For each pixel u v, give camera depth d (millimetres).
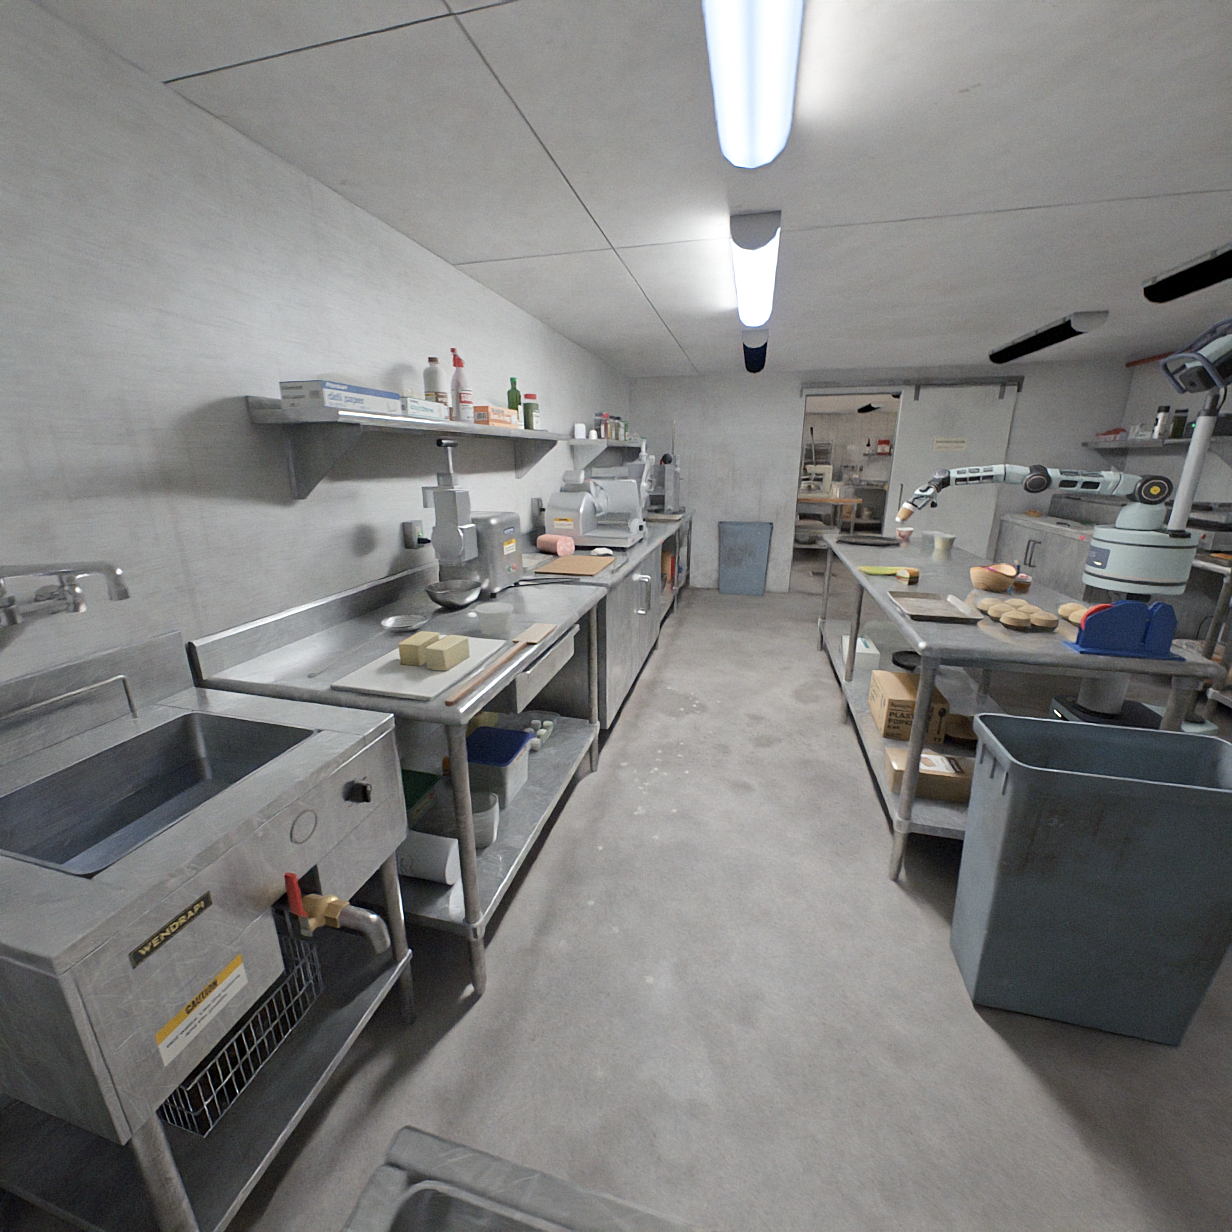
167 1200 770
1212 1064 1273
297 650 1537
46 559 1042
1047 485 2400
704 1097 1216
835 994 1450
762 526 5368
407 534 2116
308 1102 1026
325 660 1461
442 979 1495
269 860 881
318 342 1652
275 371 1512
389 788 1179
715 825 2122
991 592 2175
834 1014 1398
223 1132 970
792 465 5423
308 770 964
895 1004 1423
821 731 2846
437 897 1466
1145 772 1347
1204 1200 1037
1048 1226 1005
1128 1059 1286
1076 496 4510
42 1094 707
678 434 5625
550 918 1694
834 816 2172
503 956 1565
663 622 4730
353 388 1500
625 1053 1308
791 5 889
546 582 2336
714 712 3062
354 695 1247
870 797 2293
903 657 3203
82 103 1046
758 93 1067
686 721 2959
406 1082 1247
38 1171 914
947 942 1604
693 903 1750
